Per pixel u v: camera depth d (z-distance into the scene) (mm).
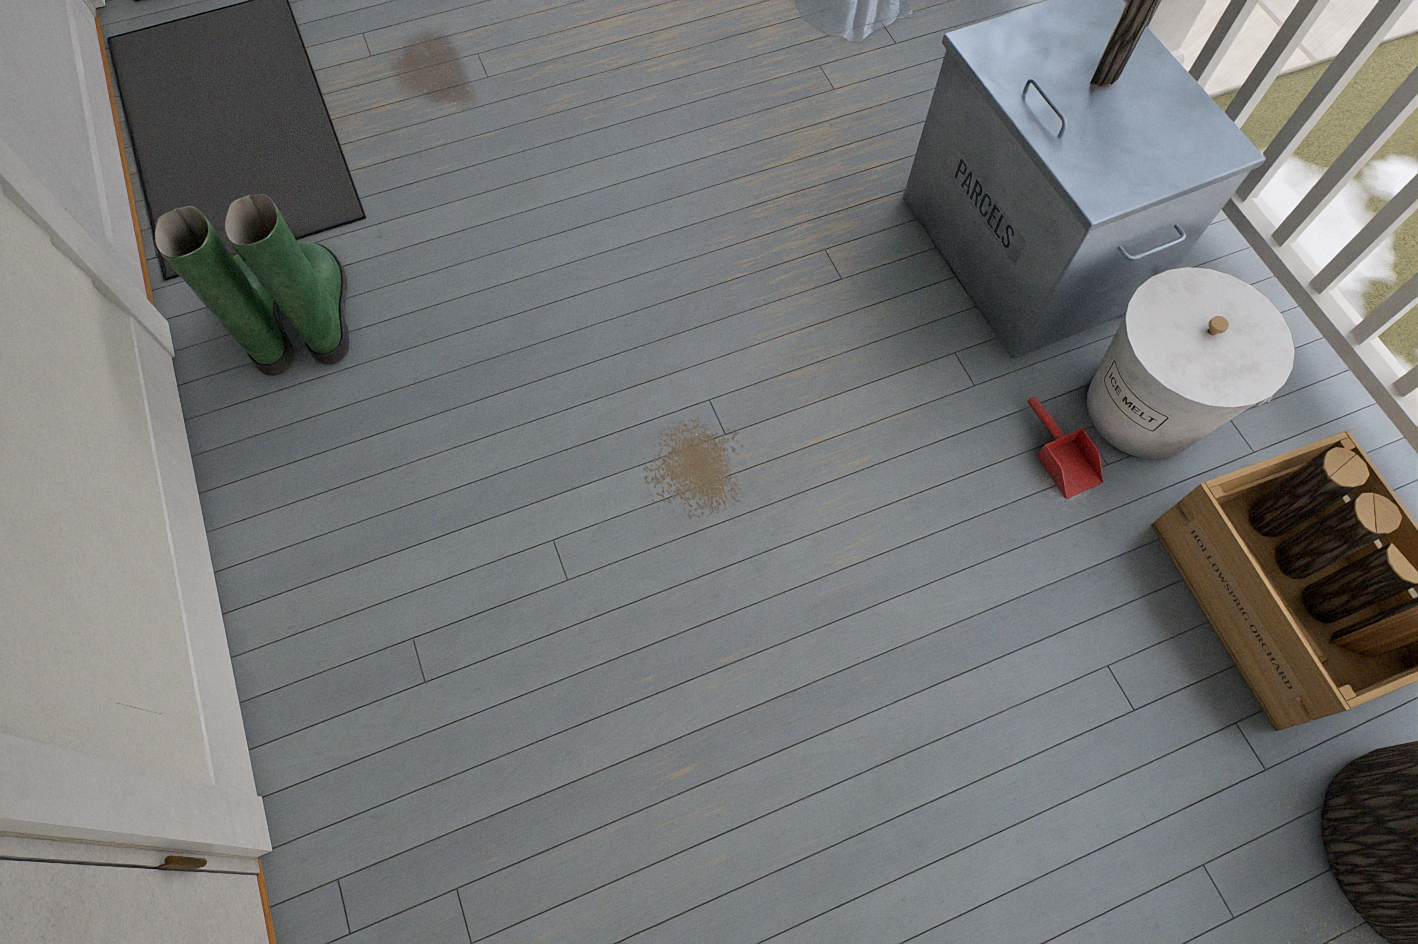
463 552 1682
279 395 1812
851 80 2190
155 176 2031
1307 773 1541
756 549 1692
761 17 2275
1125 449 1776
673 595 1654
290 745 1535
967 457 1778
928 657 1613
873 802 1512
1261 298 1620
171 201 2002
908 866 1472
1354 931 1442
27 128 1612
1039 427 1807
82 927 993
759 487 1745
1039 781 1529
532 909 1438
